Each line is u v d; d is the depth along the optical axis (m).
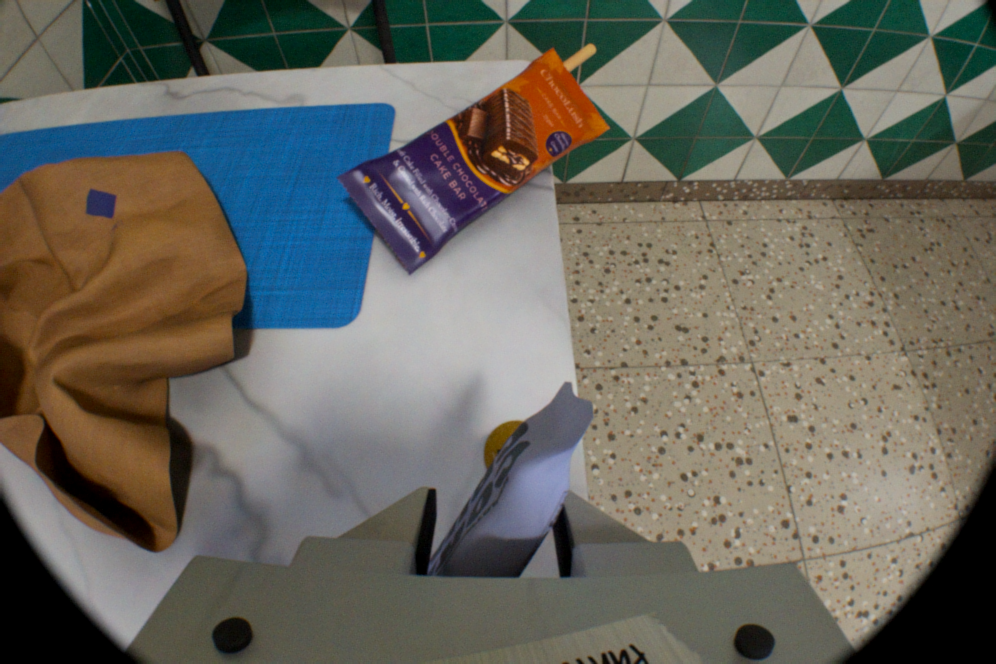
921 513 0.801
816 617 0.065
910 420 0.917
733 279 1.147
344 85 0.432
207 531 0.219
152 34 0.877
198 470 0.237
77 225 0.283
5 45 0.604
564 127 0.347
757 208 1.278
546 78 0.352
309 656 0.062
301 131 0.394
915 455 0.872
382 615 0.070
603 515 0.113
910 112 1.031
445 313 0.290
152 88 0.447
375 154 0.374
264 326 0.287
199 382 0.267
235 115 0.411
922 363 0.991
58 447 0.238
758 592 0.072
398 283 0.304
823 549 0.790
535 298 0.294
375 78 0.436
